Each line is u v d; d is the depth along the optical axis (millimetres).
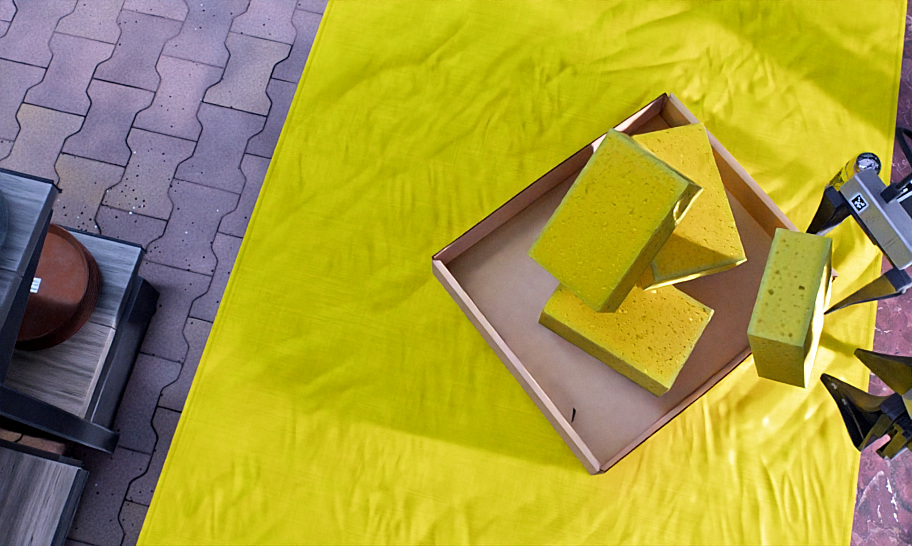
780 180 1141
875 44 1209
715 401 1049
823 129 1166
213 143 2048
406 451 1026
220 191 2010
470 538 996
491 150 1149
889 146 1159
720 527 1003
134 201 2000
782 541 999
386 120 1161
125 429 1838
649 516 1006
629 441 1030
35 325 1685
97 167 2026
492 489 1014
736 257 996
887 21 1221
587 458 982
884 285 824
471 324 1075
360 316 1077
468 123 1161
